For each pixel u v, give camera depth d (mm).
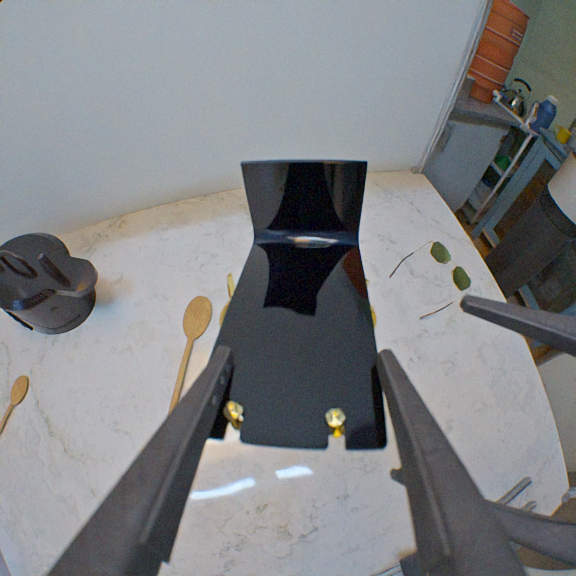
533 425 434
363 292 128
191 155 552
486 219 1479
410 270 596
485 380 485
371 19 366
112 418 410
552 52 761
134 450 389
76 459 361
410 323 536
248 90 462
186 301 527
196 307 516
